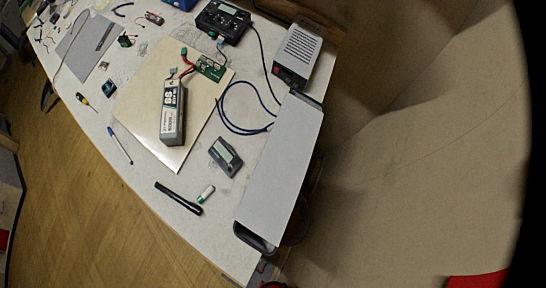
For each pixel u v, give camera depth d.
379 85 0.599
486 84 0.150
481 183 0.134
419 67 0.433
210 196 0.442
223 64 0.564
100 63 0.589
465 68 0.227
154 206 0.435
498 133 0.106
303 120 0.298
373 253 0.391
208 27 0.574
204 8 0.597
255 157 0.470
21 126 1.501
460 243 0.145
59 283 0.984
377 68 0.559
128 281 1.060
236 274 0.383
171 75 0.540
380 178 0.516
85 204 1.232
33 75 1.767
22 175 1.283
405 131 0.460
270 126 0.496
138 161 0.473
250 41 0.592
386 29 0.443
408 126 0.450
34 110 1.562
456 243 0.154
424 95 0.400
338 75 0.703
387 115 0.612
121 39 0.577
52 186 1.271
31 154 1.376
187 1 0.615
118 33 0.635
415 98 0.448
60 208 1.209
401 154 0.445
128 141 0.492
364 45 0.535
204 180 0.455
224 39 0.572
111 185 1.286
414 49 0.412
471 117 0.194
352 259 0.470
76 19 0.705
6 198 0.925
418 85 0.445
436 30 0.319
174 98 0.464
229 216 0.426
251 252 0.399
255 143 0.482
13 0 1.592
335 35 0.558
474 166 0.163
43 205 1.206
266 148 0.285
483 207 0.115
